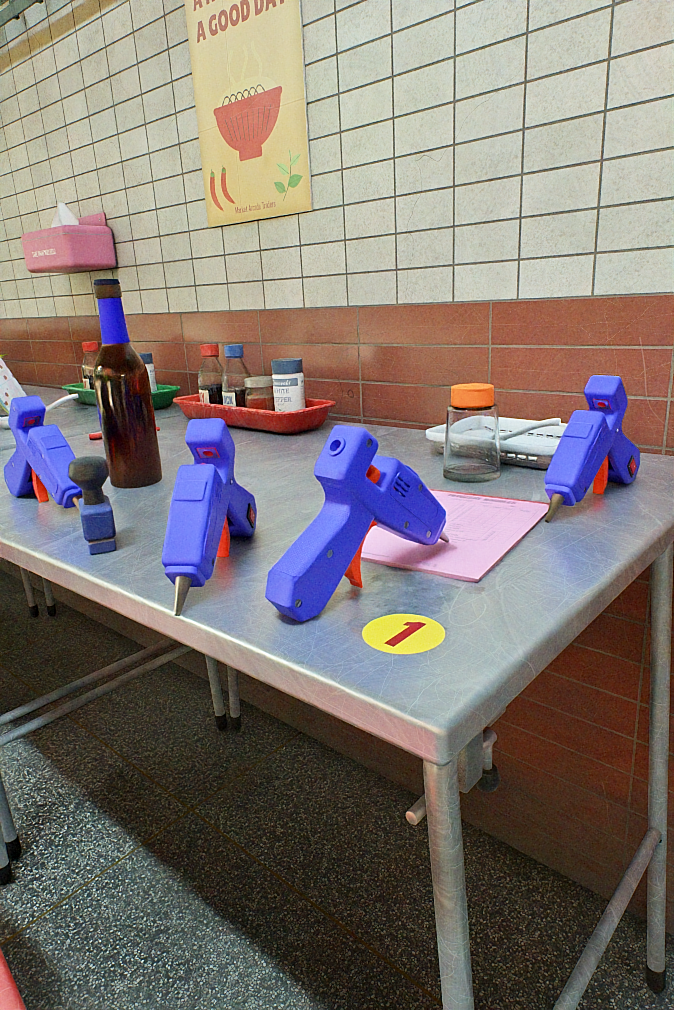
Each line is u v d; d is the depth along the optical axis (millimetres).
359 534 446
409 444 913
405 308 1012
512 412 938
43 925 1056
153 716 1568
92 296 1593
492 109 849
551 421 751
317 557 422
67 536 616
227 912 1059
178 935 1026
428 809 429
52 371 1829
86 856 1181
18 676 1773
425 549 529
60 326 1734
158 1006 926
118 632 1980
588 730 991
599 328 830
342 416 1156
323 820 1231
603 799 1005
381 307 1041
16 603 2216
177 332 1408
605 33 746
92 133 1424
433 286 970
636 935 989
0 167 1723
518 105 827
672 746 910
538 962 957
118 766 1405
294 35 1014
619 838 1004
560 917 1022
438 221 938
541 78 801
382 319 1046
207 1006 922
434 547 532
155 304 1434
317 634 412
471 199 898
